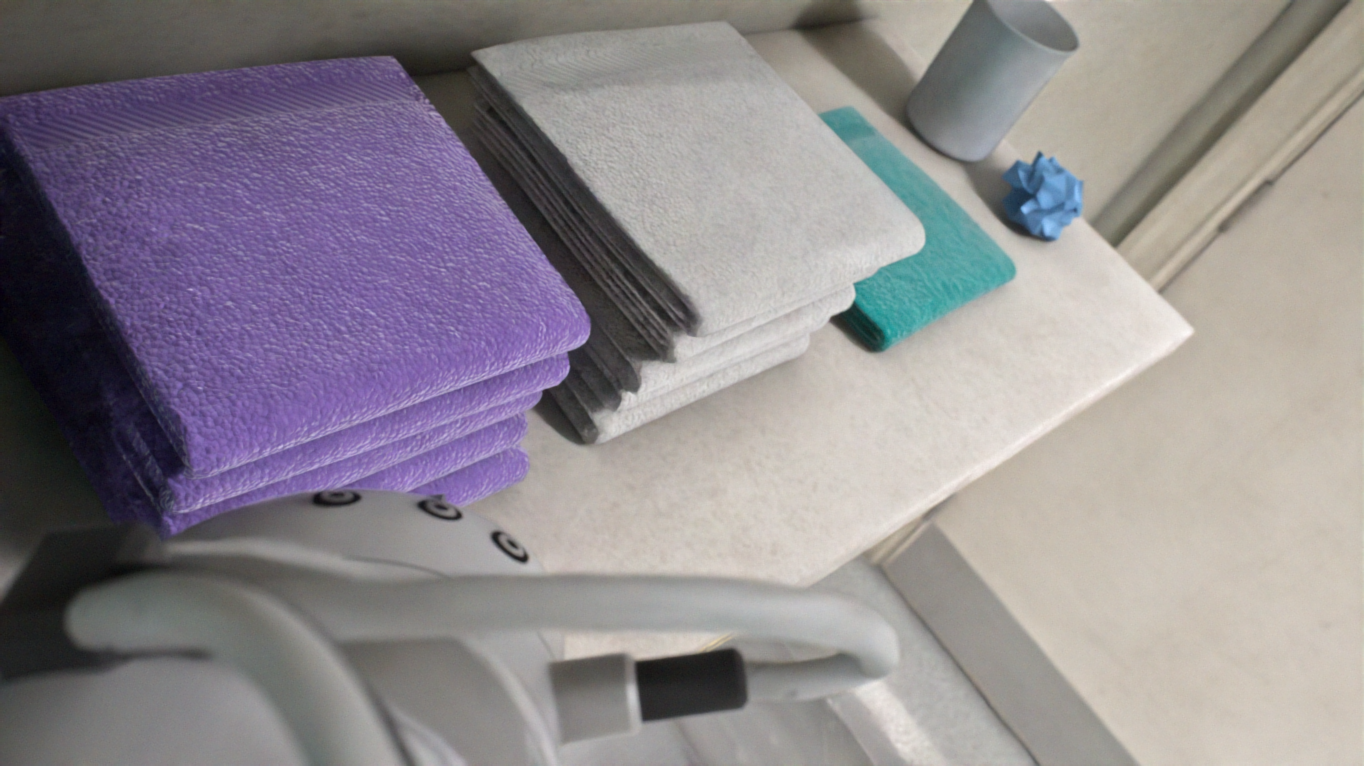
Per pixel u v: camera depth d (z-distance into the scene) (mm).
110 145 339
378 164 380
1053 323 685
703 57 513
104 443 337
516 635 155
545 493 451
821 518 505
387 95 410
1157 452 1910
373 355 330
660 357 441
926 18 906
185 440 295
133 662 105
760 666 159
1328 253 1649
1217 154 1701
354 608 100
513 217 396
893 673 2254
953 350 625
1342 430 1700
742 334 470
